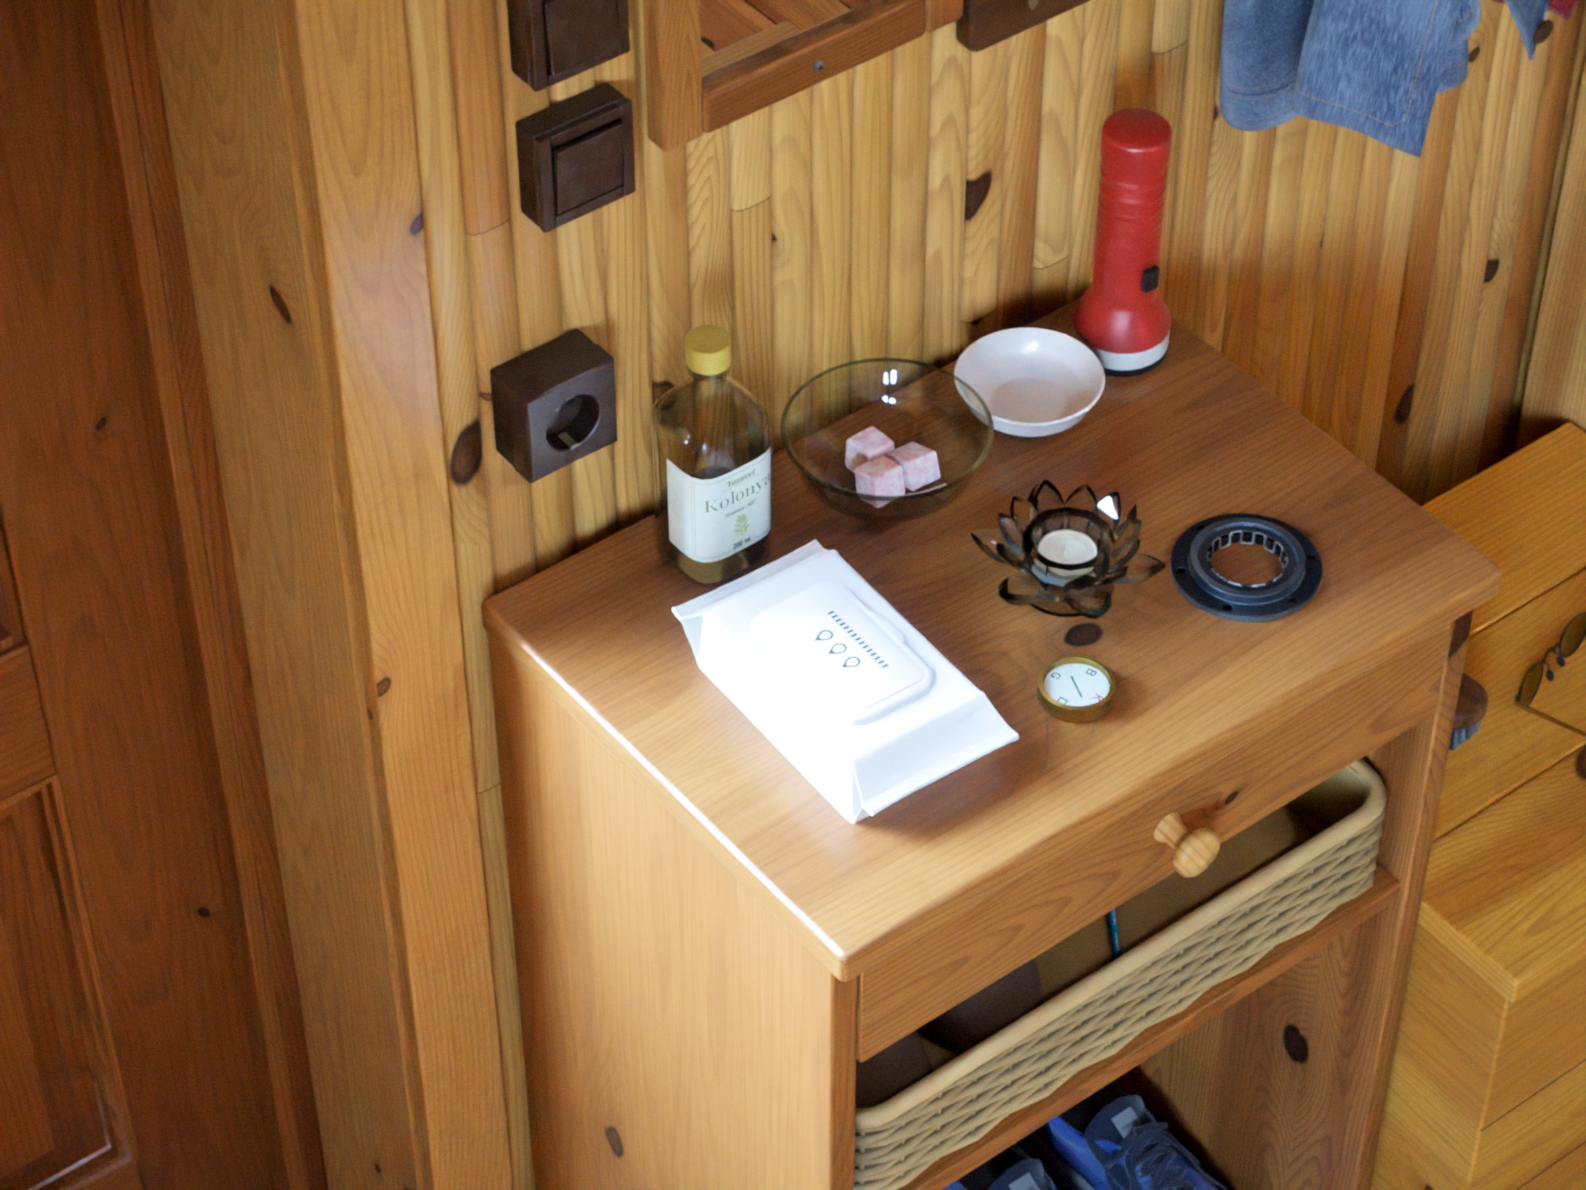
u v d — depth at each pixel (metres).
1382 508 2.389
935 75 2.336
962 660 2.284
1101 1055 2.442
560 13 2.050
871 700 2.184
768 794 2.201
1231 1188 2.969
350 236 2.057
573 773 2.325
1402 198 2.758
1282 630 2.307
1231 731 2.248
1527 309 2.971
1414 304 2.856
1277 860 2.460
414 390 2.163
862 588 2.259
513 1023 2.638
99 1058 2.658
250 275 2.147
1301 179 2.667
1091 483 2.401
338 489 2.197
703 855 2.217
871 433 2.388
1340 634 2.306
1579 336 2.925
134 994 2.633
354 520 2.199
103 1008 2.621
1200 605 2.317
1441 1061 2.700
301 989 2.694
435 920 2.475
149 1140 2.743
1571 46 2.786
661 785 2.211
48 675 2.391
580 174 2.133
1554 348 2.957
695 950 2.293
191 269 2.220
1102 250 2.422
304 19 1.944
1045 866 2.227
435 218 2.119
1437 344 2.912
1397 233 2.781
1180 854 2.267
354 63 1.984
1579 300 2.906
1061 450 2.423
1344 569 2.348
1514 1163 2.779
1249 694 2.267
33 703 2.397
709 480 2.256
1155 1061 2.977
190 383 2.279
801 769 2.210
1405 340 2.879
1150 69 2.478
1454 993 2.645
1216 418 2.448
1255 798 2.347
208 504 2.351
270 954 2.659
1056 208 2.491
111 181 2.170
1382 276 2.806
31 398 2.244
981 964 2.246
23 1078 2.613
